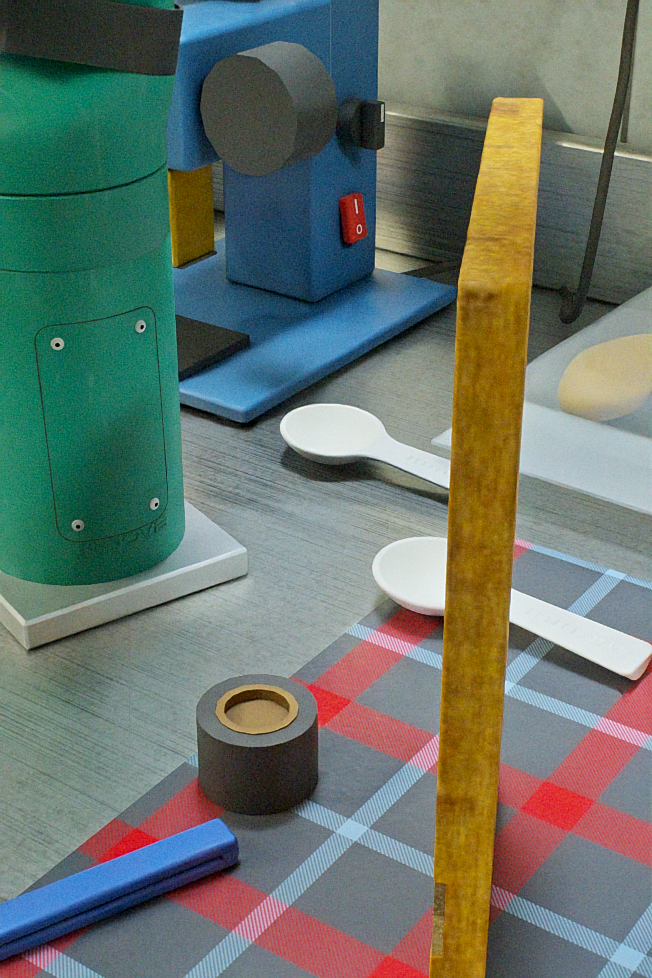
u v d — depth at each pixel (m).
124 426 0.641
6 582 0.669
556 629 0.640
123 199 0.599
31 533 0.657
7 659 0.644
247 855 0.538
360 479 0.783
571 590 0.689
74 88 0.581
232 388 0.845
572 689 0.624
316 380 0.873
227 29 0.789
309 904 0.517
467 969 0.418
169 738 0.598
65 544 0.657
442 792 0.391
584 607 0.677
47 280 0.601
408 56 1.030
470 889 0.405
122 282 0.613
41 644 0.650
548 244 0.998
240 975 0.489
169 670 0.637
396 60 1.037
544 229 0.996
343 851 0.540
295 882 0.526
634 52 0.939
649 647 0.634
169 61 0.587
